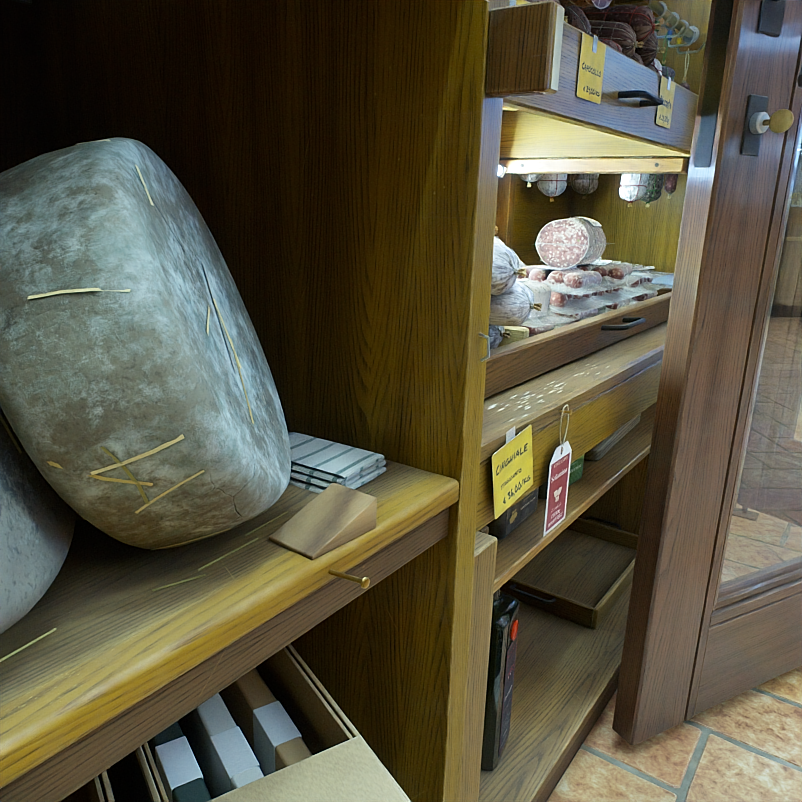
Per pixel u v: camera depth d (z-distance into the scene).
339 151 0.545
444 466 0.552
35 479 0.348
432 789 0.640
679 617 0.992
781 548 1.699
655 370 1.035
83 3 0.690
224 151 0.619
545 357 0.834
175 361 0.315
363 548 0.452
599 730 1.093
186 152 0.649
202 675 0.365
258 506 0.391
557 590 1.332
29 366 0.303
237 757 0.560
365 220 0.545
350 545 0.441
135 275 0.308
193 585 0.388
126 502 0.339
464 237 0.497
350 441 0.606
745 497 1.850
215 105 0.614
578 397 0.780
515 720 1.004
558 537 1.544
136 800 0.550
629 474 1.521
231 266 0.646
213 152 0.628
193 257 0.404
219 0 0.585
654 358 1.011
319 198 0.567
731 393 0.914
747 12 0.752
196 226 0.445
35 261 0.305
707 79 0.791
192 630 0.348
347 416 0.601
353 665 0.667
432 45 0.480
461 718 0.633
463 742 0.650
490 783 0.894
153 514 0.352
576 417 0.792
